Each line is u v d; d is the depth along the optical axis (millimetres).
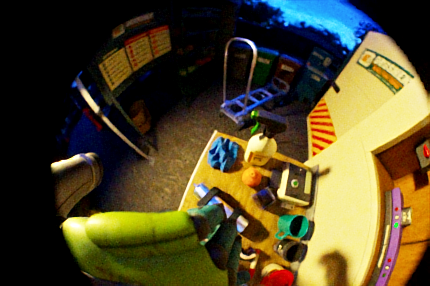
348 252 156
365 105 318
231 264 56
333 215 278
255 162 424
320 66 1404
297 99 2153
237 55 1471
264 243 358
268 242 361
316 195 401
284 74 1665
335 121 614
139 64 369
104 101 649
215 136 471
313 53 1154
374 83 199
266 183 437
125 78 331
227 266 53
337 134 584
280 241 349
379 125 153
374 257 88
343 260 155
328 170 381
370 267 78
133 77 410
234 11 604
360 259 109
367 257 94
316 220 349
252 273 294
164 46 451
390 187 182
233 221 92
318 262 232
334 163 354
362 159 218
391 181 200
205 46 989
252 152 361
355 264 113
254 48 538
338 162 331
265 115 233
